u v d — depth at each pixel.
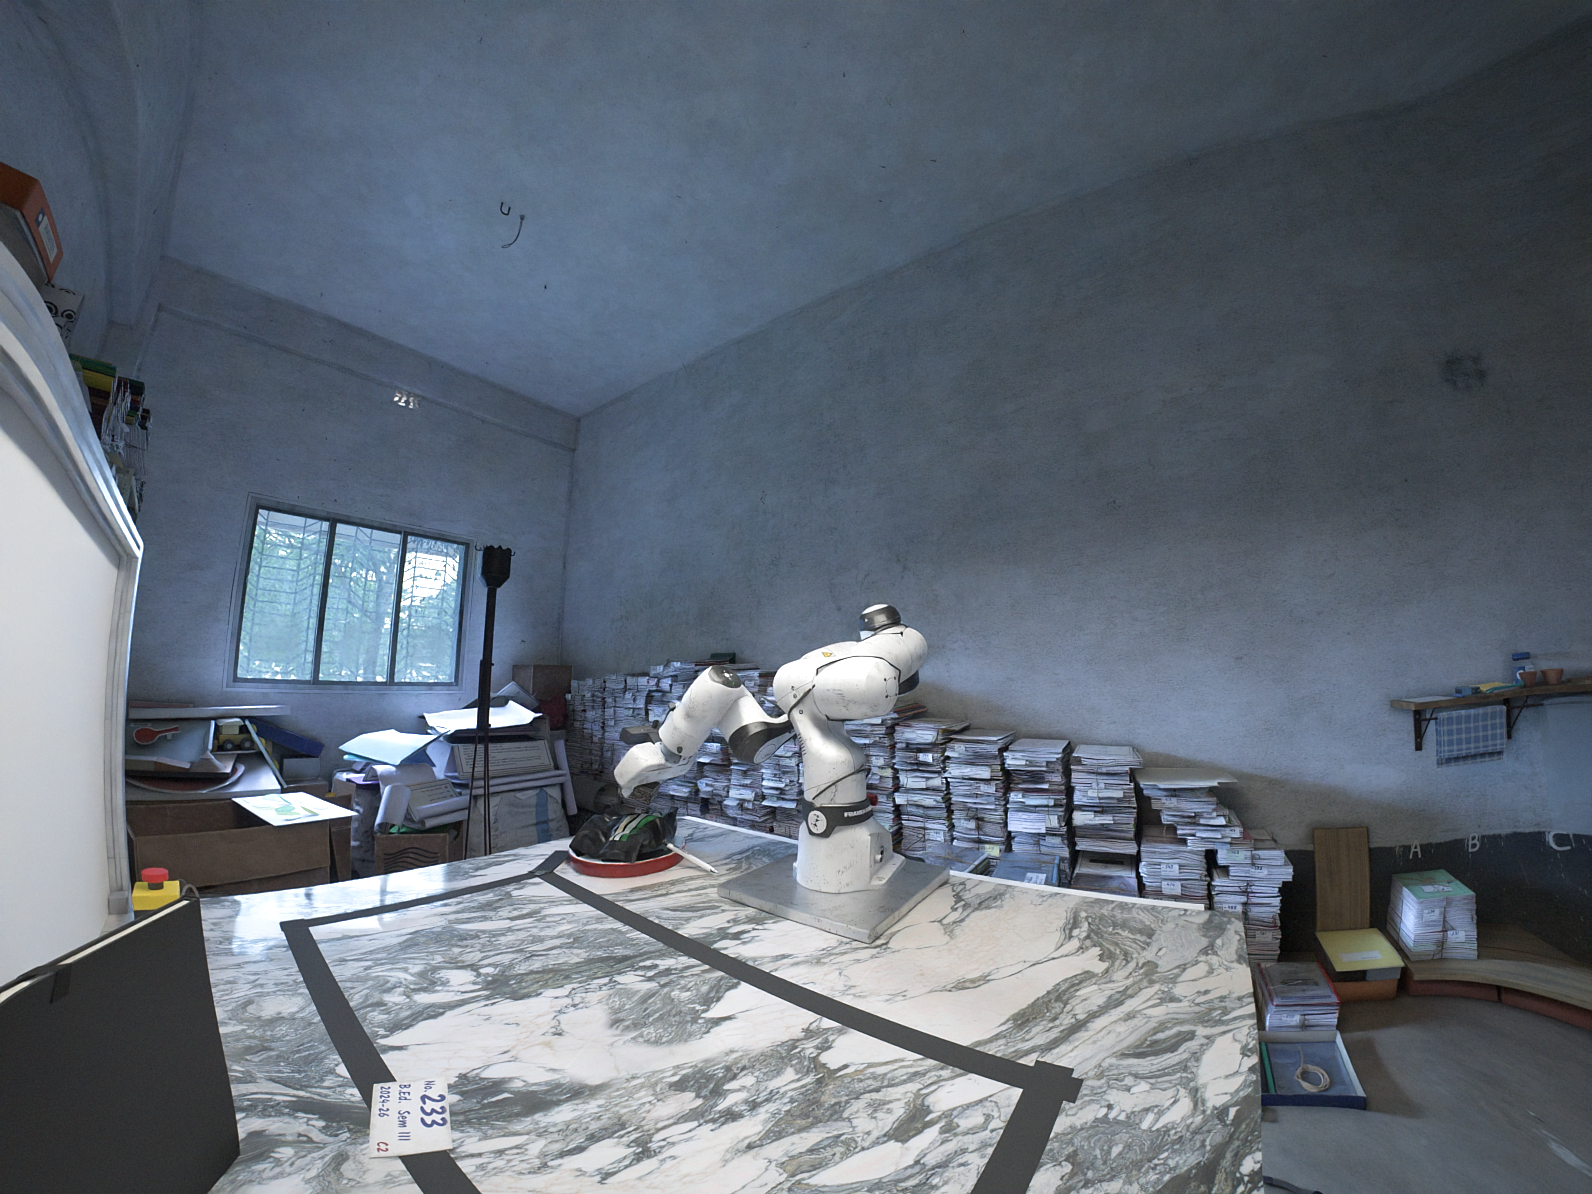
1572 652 1.183
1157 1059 0.396
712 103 2.106
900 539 2.893
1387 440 1.688
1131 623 2.196
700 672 3.090
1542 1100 0.775
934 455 2.842
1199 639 2.035
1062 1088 0.383
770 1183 0.309
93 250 1.517
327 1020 0.438
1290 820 1.746
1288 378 1.928
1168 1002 0.481
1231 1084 0.336
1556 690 1.094
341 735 3.165
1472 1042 0.889
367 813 2.538
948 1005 0.531
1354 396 1.771
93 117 1.161
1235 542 1.999
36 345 0.181
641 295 3.352
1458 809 1.370
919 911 0.779
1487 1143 0.710
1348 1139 0.746
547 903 0.810
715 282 3.263
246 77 1.522
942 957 0.637
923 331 2.979
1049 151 2.306
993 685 2.503
